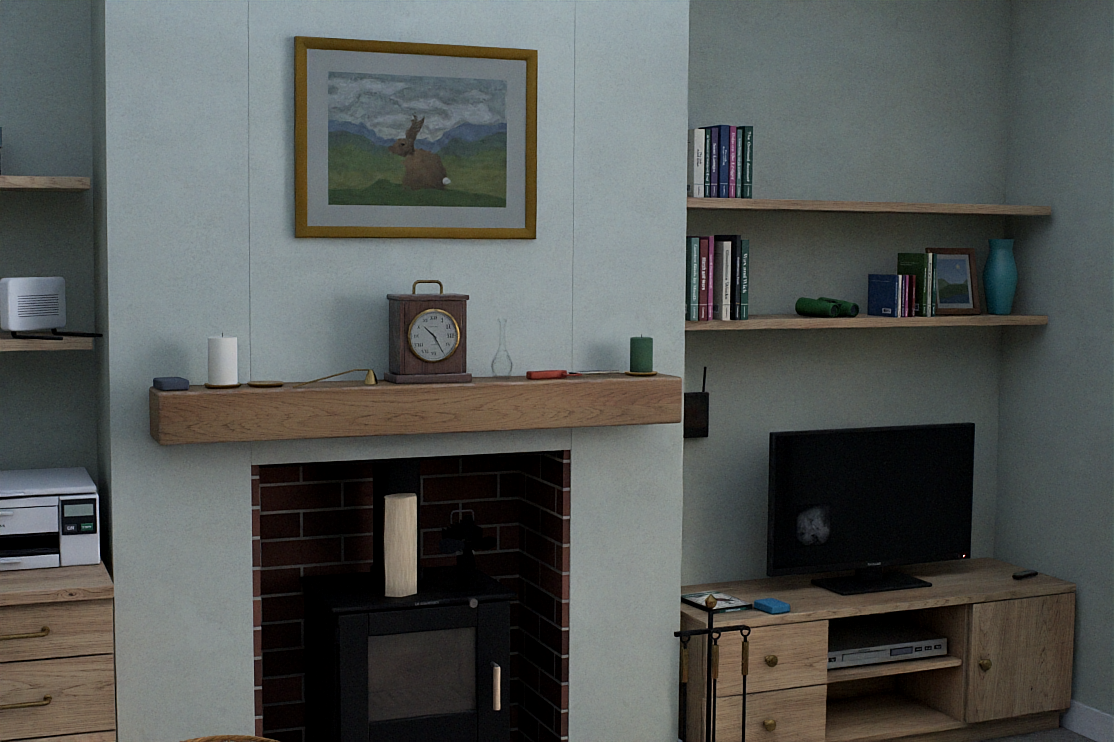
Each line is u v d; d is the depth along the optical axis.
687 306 4.124
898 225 4.674
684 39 3.945
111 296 3.441
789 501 4.335
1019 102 4.746
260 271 3.569
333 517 4.026
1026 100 4.714
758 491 4.558
